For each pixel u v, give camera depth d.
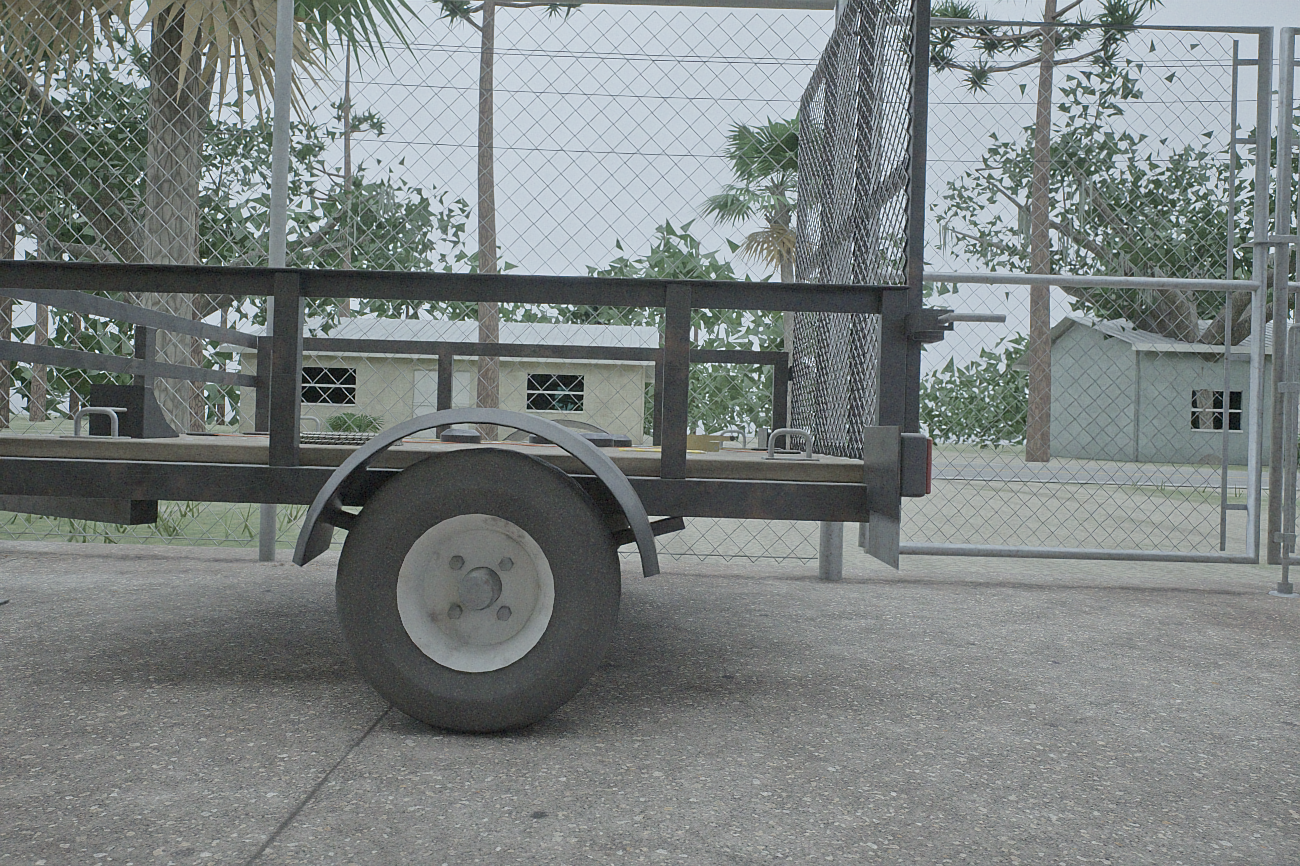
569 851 0.880
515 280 1.347
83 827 0.899
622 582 2.441
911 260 1.353
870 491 1.299
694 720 1.292
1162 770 1.150
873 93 1.590
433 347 2.406
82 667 1.465
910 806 1.013
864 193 1.639
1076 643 1.866
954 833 0.947
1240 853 0.921
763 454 1.758
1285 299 2.601
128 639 1.657
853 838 0.928
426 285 1.350
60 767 1.050
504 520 1.193
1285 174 2.606
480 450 1.205
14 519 3.444
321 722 1.234
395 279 1.350
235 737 1.166
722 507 1.322
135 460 1.367
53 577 2.256
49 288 1.355
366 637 1.188
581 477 1.325
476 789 1.023
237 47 5.230
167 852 0.853
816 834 0.934
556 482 1.195
